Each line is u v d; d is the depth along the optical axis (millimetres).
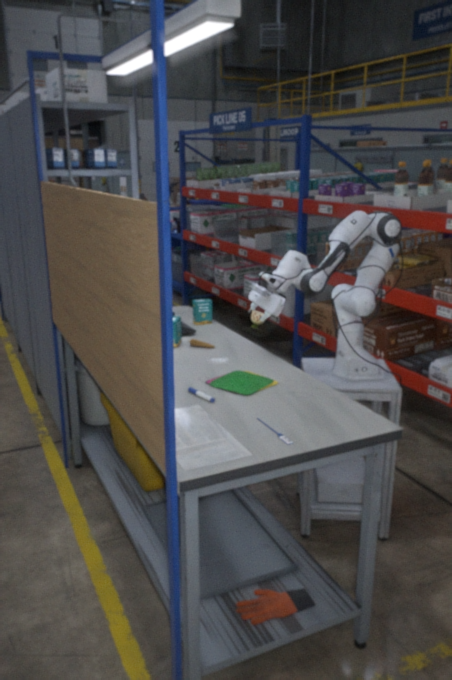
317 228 4871
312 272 2338
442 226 3082
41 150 2883
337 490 2659
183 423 1856
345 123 14784
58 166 3020
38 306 3641
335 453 1730
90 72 2975
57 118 3594
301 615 1983
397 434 1820
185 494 1579
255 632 1911
